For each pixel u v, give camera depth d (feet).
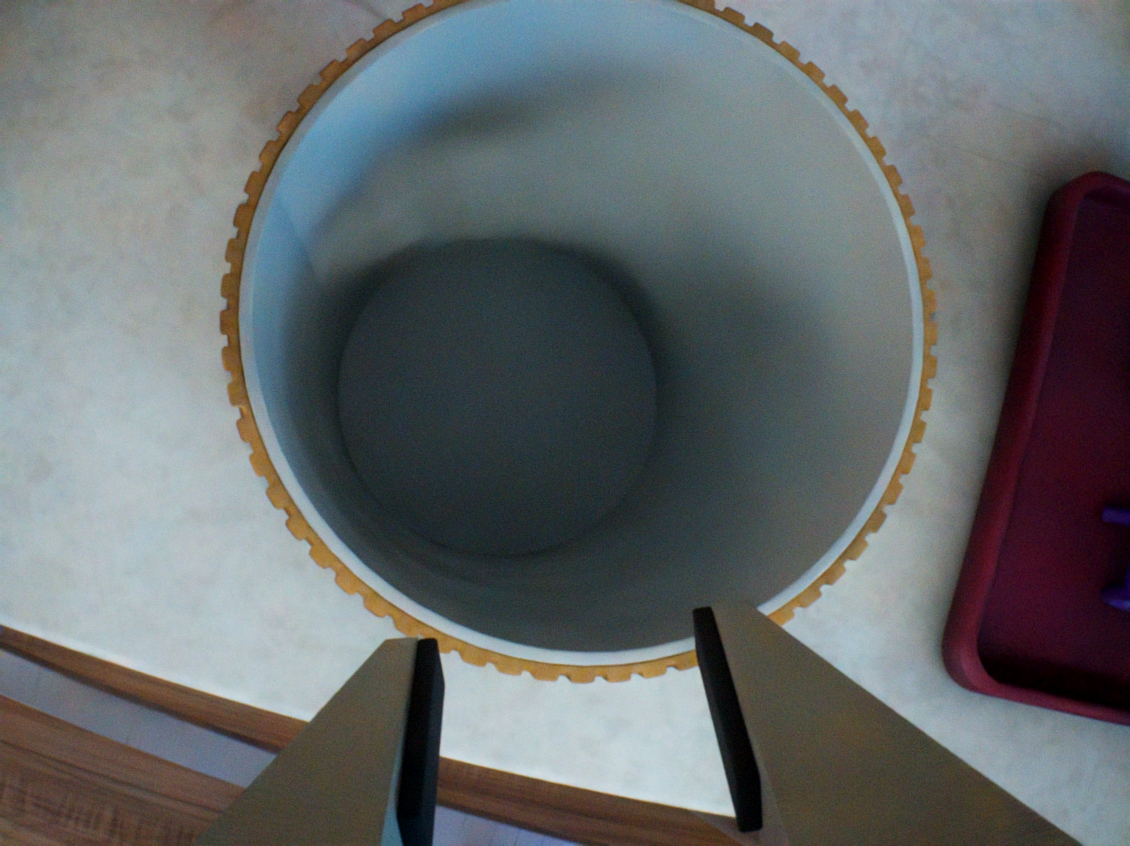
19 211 0.955
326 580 0.932
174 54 1.000
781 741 0.345
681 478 0.886
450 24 0.658
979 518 0.992
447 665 0.931
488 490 0.953
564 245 0.986
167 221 0.972
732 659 0.401
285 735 3.629
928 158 1.078
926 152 1.079
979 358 1.046
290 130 0.629
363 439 0.948
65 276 0.950
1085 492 1.021
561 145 0.837
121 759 3.534
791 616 0.614
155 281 0.960
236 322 0.605
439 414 0.960
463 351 0.973
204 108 0.995
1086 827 0.970
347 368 0.957
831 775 0.322
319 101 0.633
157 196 0.974
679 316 0.930
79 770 3.504
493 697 0.930
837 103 0.676
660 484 0.915
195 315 0.960
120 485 0.923
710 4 0.677
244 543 0.928
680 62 0.714
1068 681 0.982
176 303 0.959
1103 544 1.014
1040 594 0.996
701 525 0.790
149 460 0.931
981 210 1.075
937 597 0.996
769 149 0.734
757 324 0.825
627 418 0.980
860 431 0.679
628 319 0.997
